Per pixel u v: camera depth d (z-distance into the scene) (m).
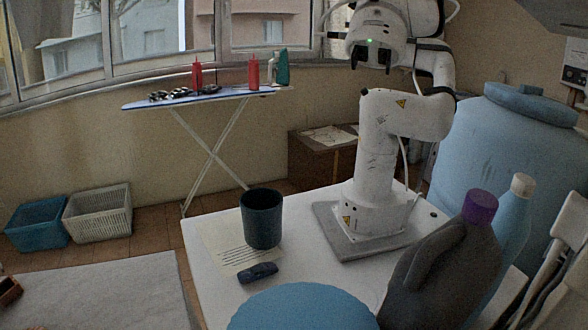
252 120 2.180
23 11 0.969
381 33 0.272
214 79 1.916
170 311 0.366
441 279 0.190
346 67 2.322
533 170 0.461
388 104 0.438
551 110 0.459
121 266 0.437
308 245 0.538
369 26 0.282
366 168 0.499
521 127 0.506
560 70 1.409
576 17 0.175
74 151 1.633
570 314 0.156
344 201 0.543
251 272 0.450
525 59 1.705
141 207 2.053
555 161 0.425
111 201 1.880
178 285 0.418
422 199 0.678
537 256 0.505
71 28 1.187
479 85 2.290
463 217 0.202
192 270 0.466
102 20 1.402
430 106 0.410
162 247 1.663
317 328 0.249
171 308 0.372
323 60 2.260
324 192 0.716
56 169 1.602
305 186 2.158
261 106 2.162
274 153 2.389
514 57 1.809
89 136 1.654
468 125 0.630
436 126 0.407
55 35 1.153
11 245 1.382
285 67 1.835
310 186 2.077
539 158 0.449
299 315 0.265
